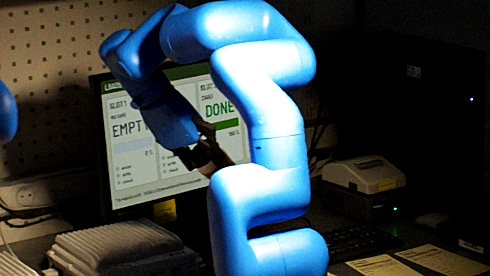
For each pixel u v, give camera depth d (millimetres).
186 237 2977
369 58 3237
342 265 2806
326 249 1963
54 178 2992
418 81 3092
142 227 2827
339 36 3500
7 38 2910
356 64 3286
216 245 1924
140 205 2878
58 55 2991
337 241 2905
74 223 3099
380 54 3197
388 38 3308
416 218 3050
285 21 2055
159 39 2147
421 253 2859
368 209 3043
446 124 3096
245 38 2056
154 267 2665
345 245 2891
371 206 3045
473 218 3007
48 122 3011
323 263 1951
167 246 2730
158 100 2376
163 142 2435
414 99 3115
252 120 1929
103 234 2790
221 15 2034
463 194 3173
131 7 3068
